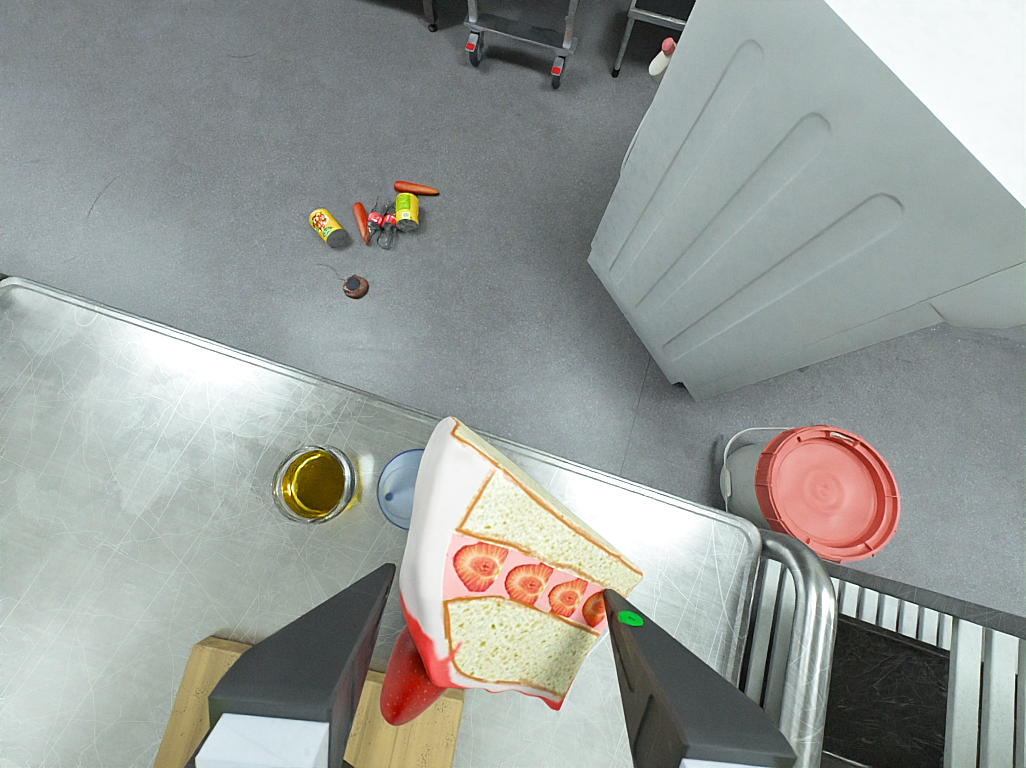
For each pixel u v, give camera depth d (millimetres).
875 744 876
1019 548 1181
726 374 1002
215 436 363
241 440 362
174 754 294
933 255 512
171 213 1384
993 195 440
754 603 1137
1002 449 1245
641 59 1563
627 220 1048
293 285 1331
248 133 1461
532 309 1325
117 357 378
